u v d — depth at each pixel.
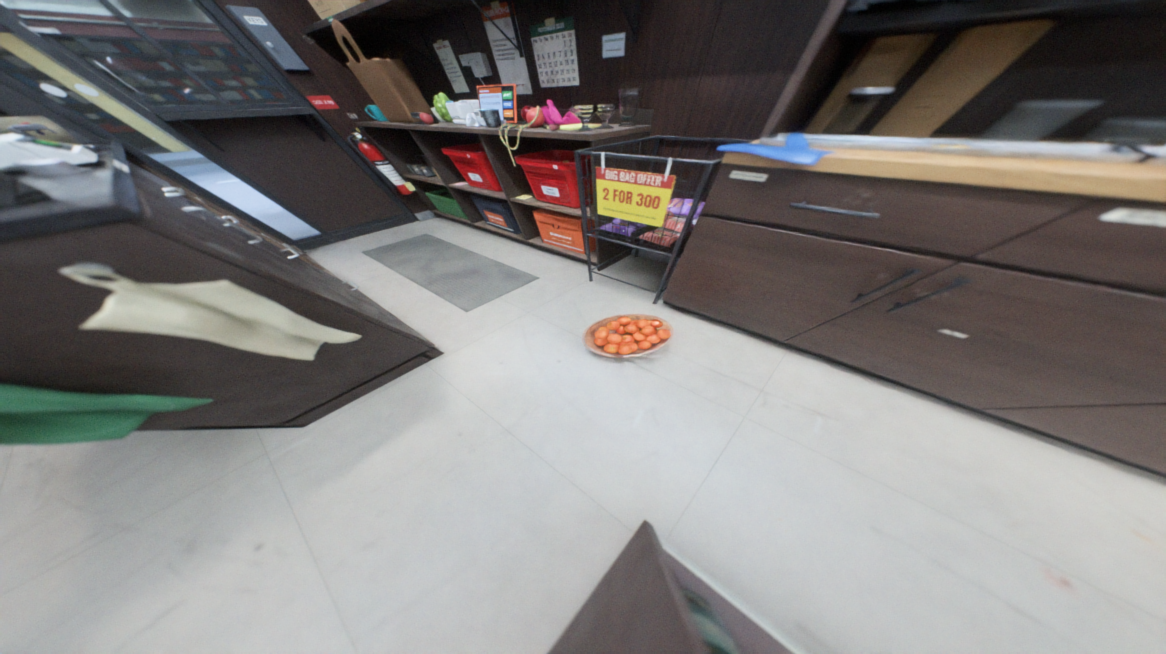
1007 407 0.712
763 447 0.776
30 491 0.738
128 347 0.459
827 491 0.688
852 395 0.898
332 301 0.641
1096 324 0.468
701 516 0.655
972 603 0.534
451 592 0.566
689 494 0.691
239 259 0.477
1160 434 0.565
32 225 0.325
